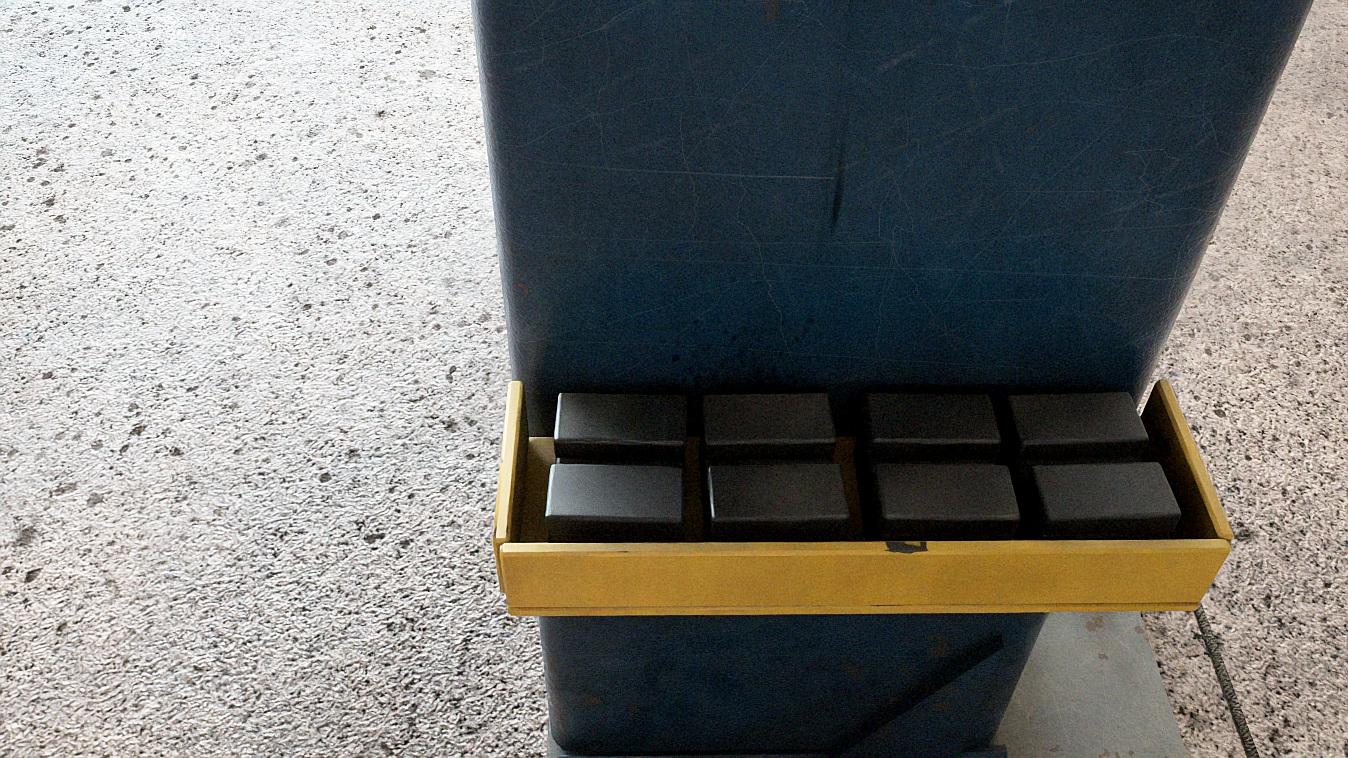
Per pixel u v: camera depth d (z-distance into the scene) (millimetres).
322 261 1042
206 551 829
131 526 842
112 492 863
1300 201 1130
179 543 833
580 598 441
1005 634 624
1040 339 470
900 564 430
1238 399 949
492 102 397
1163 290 454
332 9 1338
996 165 410
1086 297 455
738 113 393
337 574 818
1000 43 376
